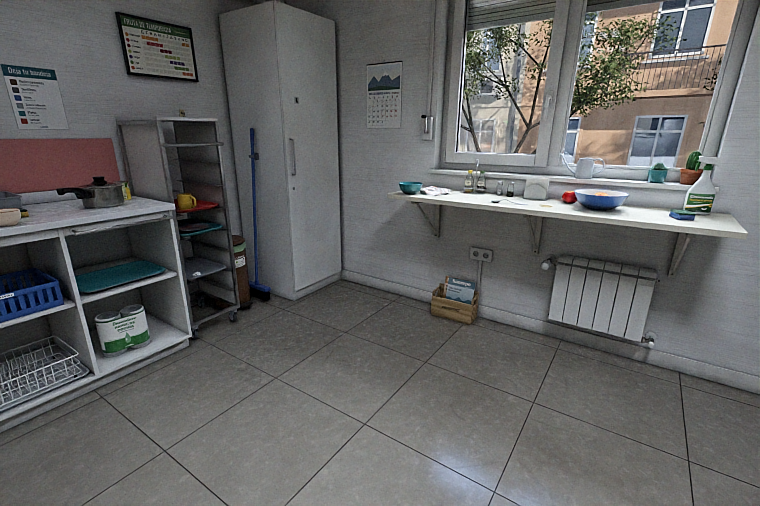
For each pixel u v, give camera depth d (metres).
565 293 2.285
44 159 2.073
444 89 2.617
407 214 2.919
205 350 2.342
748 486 1.472
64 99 2.102
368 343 2.422
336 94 2.972
